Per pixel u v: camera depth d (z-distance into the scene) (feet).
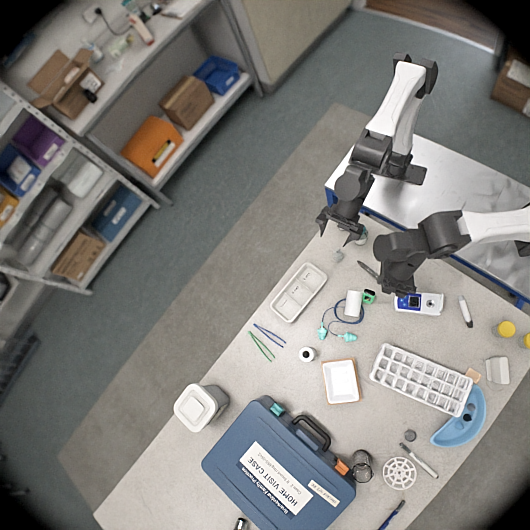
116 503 3.135
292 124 7.042
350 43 7.270
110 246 7.050
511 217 1.708
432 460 2.439
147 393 6.251
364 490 2.528
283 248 6.248
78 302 7.491
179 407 2.765
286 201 6.526
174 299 6.674
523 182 5.183
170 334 6.467
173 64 6.800
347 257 3.157
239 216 6.768
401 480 2.448
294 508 2.300
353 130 6.529
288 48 6.679
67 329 7.372
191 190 7.370
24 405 7.186
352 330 2.948
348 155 3.525
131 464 5.921
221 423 3.065
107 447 6.180
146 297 6.905
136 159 6.349
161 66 6.612
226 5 5.195
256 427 2.571
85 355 6.988
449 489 4.283
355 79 6.899
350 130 6.550
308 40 6.981
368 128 2.041
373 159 2.048
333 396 2.745
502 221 1.704
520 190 2.848
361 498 2.515
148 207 7.633
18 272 5.514
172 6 5.015
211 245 6.774
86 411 6.573
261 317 3.250
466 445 2.390
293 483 2.359
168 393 6.116
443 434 2.467
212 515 2.826
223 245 6.684
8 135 5.042
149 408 6.146
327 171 6.436
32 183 4.815
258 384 3.068
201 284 6.578
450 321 2.710
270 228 6.461
